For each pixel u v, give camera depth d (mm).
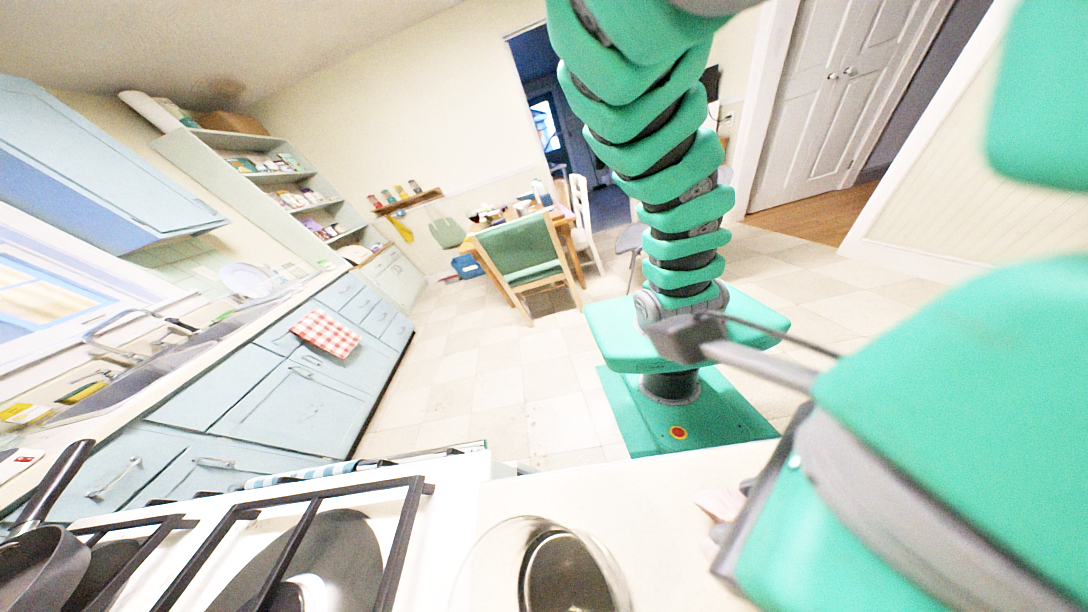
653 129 235
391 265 2611
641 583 163
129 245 1133
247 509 295
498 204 2625
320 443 1117
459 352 1803
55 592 256
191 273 1389
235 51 1375
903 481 54
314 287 1388
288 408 1068
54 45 1023
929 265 1142
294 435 1048
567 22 138
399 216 2637
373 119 2034
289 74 1730
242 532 304
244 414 928
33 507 337
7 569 306
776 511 76
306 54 1595
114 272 1139
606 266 2224
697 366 533
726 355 96
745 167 1857
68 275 1090
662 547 173
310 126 2035
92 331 955
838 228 1684
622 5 105
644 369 548
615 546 180
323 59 1702
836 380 56
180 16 1087
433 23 1686
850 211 1806
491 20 1696
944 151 982
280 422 1023
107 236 1096
